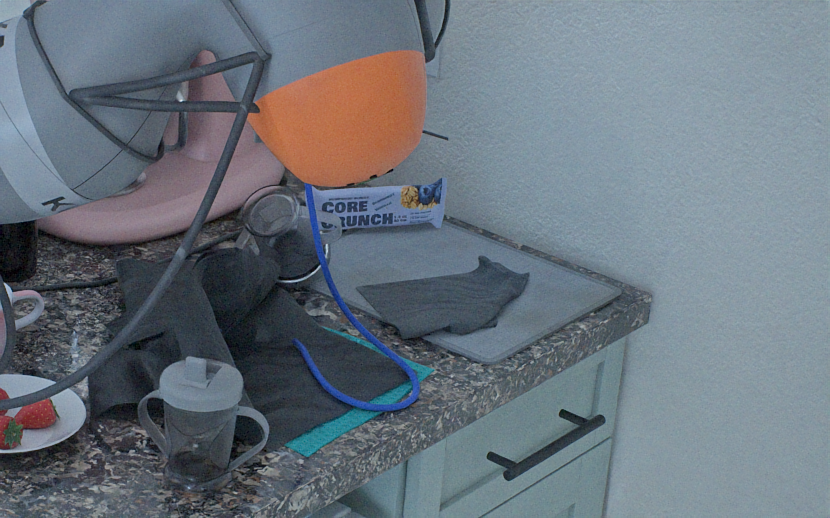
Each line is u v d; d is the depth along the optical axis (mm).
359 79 1369
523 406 2235
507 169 2414
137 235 2343
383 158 1408
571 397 2325
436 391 2095
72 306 2222
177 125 2372
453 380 2117
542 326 2223
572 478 2374
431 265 2342
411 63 1392
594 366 2341
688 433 2361
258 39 1371
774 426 2282
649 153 2279
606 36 2269
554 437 2324
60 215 2347
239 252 2046
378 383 2091
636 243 2327
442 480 2176
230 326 2099
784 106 2153
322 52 1362
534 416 2277
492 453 2209
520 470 2184
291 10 1359
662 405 2372
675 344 2335
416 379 2094
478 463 2220
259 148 2531
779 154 2174
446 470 2176
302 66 1366
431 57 1459
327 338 2174
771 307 2237
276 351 2134
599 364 2344
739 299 2261
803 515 2293
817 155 2145
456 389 2101
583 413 2359
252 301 2110
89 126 1413
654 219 2301
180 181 2433
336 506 2133
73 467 1937
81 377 1414
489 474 2246
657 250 2311
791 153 2164
